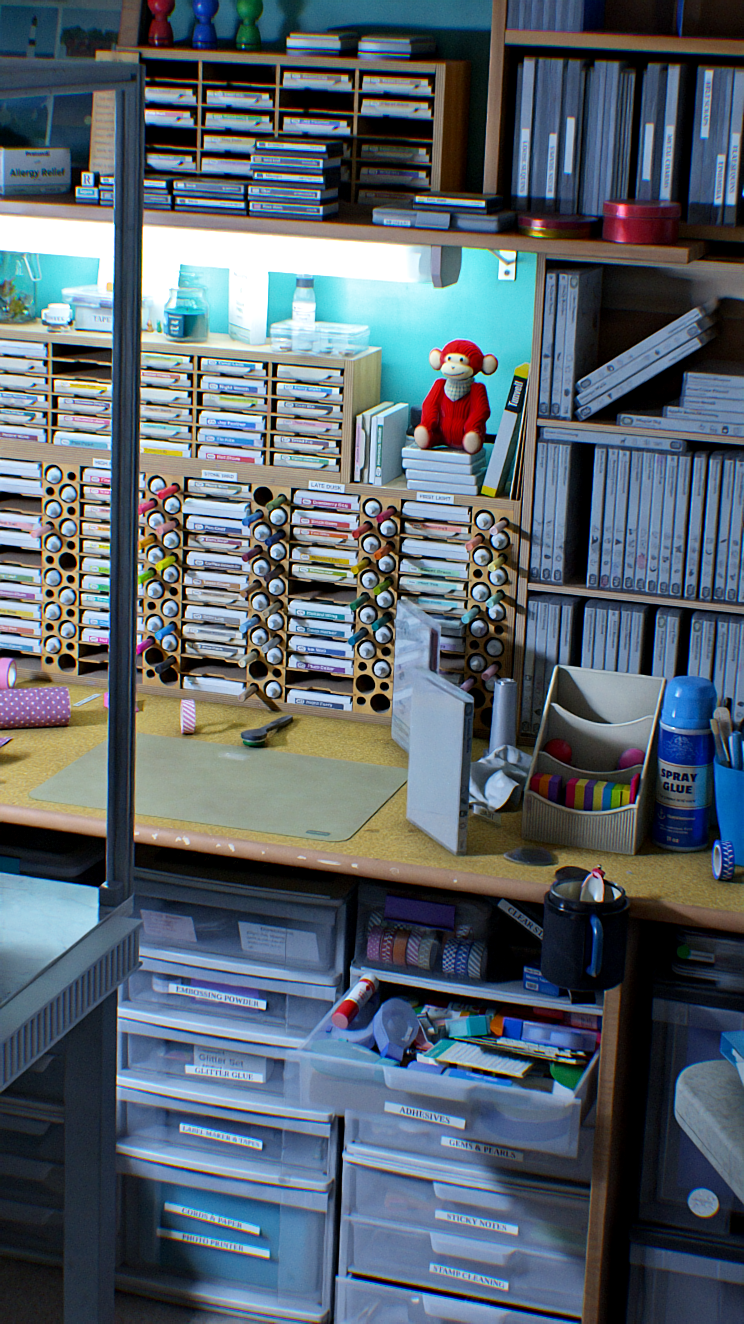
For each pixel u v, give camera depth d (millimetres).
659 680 2974
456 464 3248
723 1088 2393
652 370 3128
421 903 3101
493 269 3310
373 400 3353
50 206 3212
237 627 3414
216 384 3322
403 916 3112
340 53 3185
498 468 3235
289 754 3219
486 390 3248
